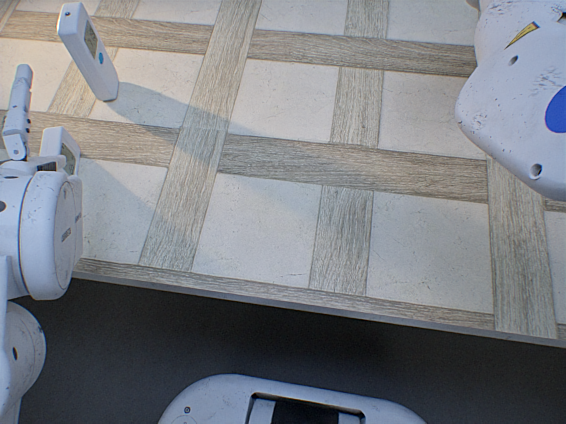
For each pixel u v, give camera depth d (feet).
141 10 2.599
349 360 3.920
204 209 1.997
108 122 2.238
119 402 3.838
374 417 2.577
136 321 4.147
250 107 2.246
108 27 2.546
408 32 2.437
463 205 1.957
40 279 0.877
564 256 1.835
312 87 2.289
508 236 1.884
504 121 0.909
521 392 3.752
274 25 2.501
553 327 1.710
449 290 1.790
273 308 4.152
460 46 2.376
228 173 2.077
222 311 4.158
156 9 2.597
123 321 4.152
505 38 1.075
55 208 0.890
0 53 2.486
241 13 2.555
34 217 0.856
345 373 3.873
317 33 2.460
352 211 1.964
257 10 2.561
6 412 0.811
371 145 2.116
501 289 1.784
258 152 2.123
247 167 2.088
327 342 3.996
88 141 2.190
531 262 1.829
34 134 2.223
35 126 2.245
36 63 2.441
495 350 3.910
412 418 2.573
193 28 2.515
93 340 4.084
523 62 0.915
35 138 2.211
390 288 1.803
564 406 3.692
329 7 2.549
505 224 1.909
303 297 1.800
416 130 2.145
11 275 0.859
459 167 2.044
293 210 1.978
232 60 2.394
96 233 1.964
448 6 2.516
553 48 0.857
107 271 1.883
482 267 1.828
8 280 0.843
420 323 1.783
